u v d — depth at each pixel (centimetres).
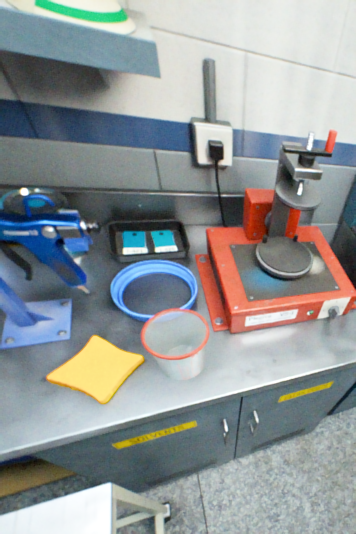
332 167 90.8
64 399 51.0
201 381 59.3
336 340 75.0
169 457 84.5
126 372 54.9
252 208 68.8
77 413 50.2
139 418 52.5
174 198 78.2
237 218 90.6
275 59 64.0
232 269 68.5
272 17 58.1
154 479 99.9
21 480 85.9
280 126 75.4
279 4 56.9
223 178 80.9
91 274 67.4
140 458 75.2
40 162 63.1
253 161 80.2
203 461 105.3
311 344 72.1
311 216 101.1
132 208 76.2
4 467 86.6
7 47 35.9
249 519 120.9
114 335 60.2
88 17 38.7
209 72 59.5
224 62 61.0
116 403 52.8
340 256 111.4
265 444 122.7
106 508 53.1
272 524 121.9
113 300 64.9
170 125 66.4
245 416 79.5
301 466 138.4
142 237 76.7
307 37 62.7
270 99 69.6
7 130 57.2
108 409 51.8
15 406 48.5
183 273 72.6
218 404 64.5
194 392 57.6
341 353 72.9
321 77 69.8
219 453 104.4
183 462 95.5
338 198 101.8
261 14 57.2
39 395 50.3
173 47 56.4
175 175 75.6
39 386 51.1
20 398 49.3
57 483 111.7
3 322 55.9
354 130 83.7
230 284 65.6
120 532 108.2
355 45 67.1
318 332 75.0
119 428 52.7
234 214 89.0
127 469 78.8
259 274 69.7
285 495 129.5
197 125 65.0
